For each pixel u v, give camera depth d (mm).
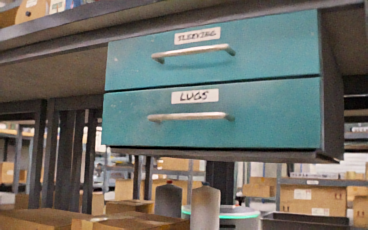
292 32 537
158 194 1812
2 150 5124
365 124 3561
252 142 545
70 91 1519
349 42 777
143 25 711
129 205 1826
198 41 619
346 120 1825
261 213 4380
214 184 2645
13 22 1955
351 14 634
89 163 1880
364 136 2912
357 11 620
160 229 1038
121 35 737
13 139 5084
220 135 573
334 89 705
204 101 596
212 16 634
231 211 2421
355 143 3586
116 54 710
